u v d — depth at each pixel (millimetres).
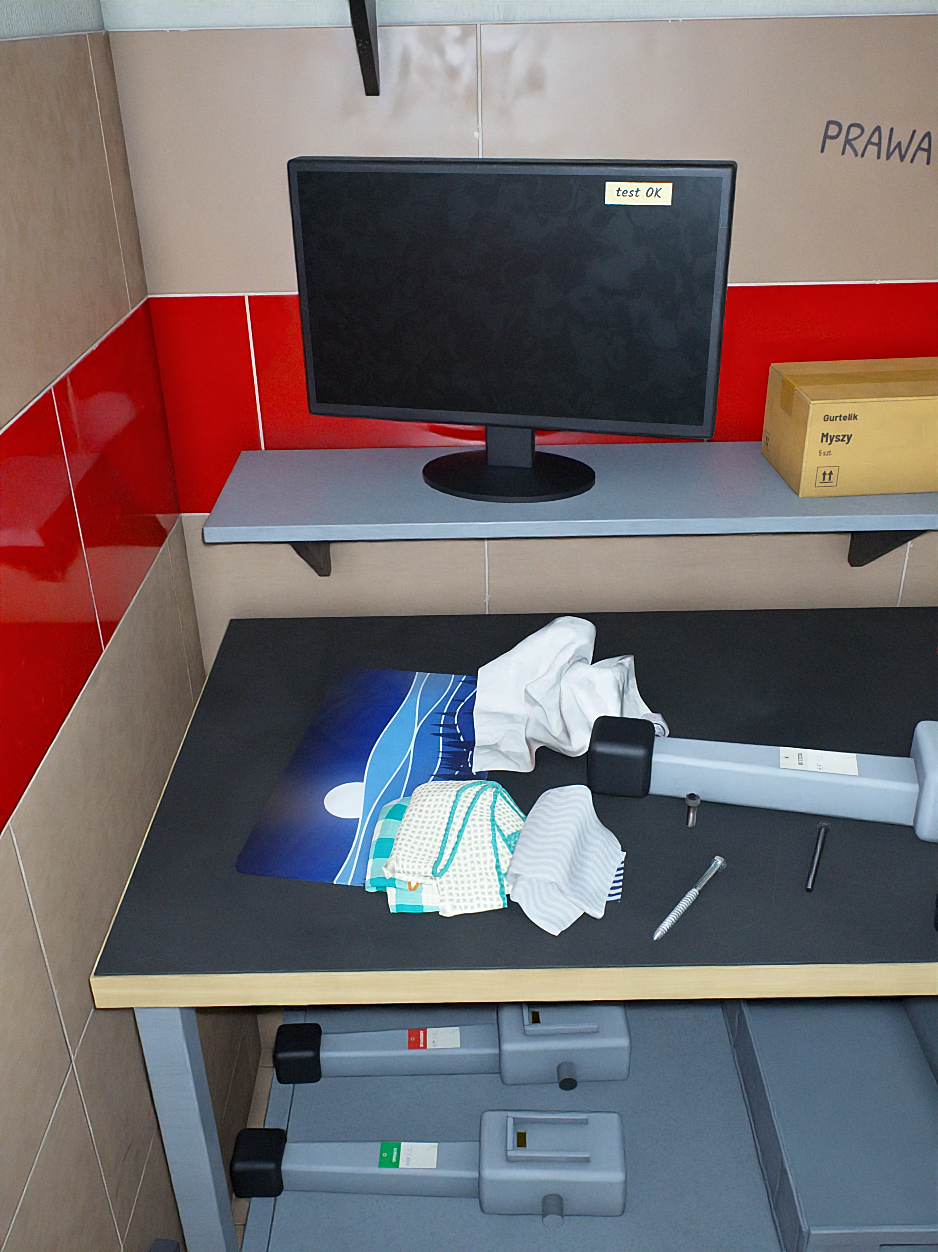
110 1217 1261
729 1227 1571
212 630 1700
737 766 1241
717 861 1168
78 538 1198
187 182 1404
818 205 1419
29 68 1088
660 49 1337
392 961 1071
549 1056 1747
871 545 1543
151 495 1467
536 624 1641
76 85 1216
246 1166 1591
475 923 1113
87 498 1228
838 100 1363
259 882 1170
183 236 1434
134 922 1122
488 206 1278
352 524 1337
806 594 1675
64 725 1149
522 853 1135
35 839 1069
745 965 1062
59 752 1134
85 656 1213
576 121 1373
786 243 1441
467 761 1345
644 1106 1744
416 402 1407
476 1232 1571
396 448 1560
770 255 1448
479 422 1400
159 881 1174
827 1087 1761
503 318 1333
